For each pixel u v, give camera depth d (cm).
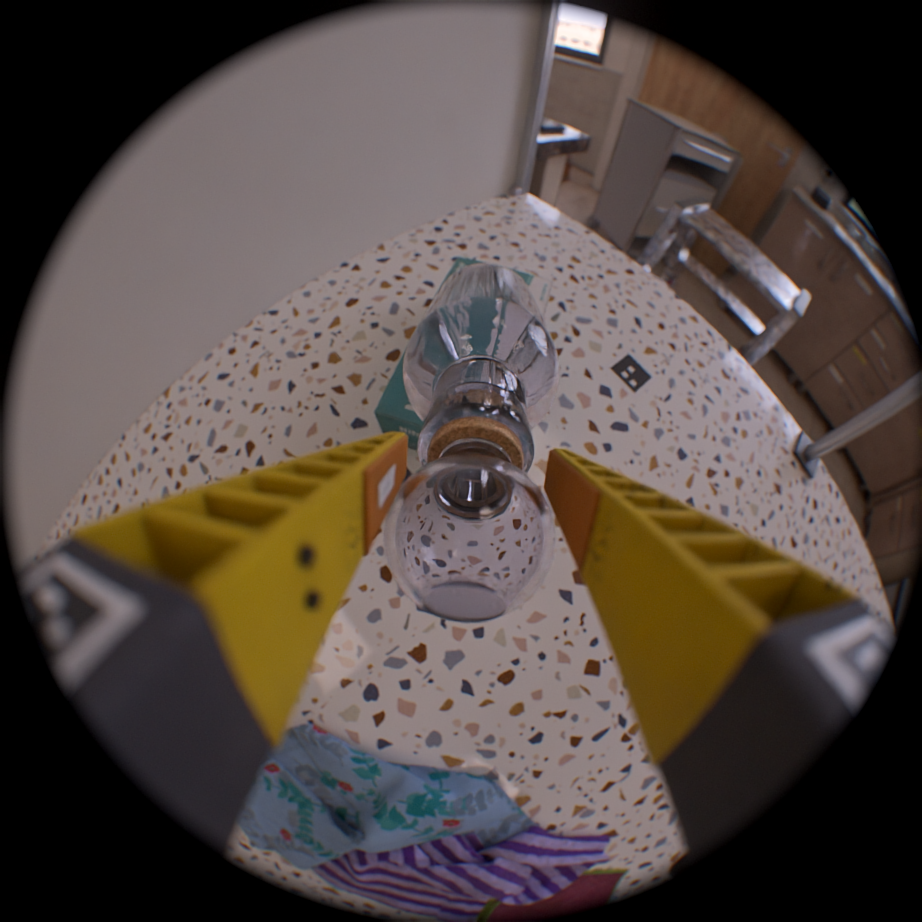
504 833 22.0
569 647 30.2
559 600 31.8
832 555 33.4
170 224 22.7
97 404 28.8
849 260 68.9
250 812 19.8
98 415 29.8
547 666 29.5
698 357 43.5
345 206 38.4
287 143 25.1
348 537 5.4
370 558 32.5
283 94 19.0
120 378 30.2
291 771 23.4
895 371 71.3
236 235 30.7
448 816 20.0
